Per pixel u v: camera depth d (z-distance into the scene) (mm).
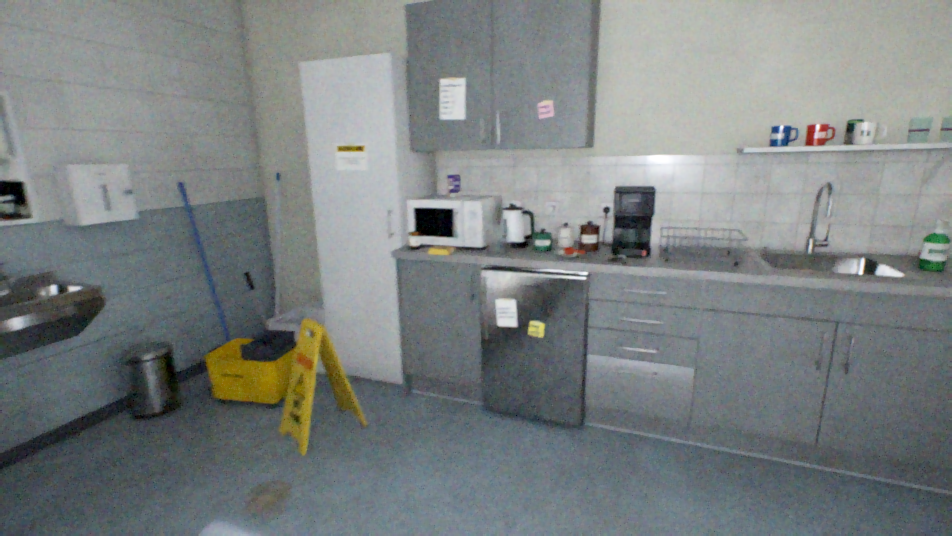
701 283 2105
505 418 2602
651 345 2248
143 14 2727
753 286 2033
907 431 1954
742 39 2327
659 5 2419
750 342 2088
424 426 2539
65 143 2417
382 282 2823
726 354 2136
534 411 2513
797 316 1999
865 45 2170
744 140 2419
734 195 2483
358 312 2940
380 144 2616
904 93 2160
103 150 2579
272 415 2677
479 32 2450
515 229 2613
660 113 2528
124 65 2649
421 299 2657
